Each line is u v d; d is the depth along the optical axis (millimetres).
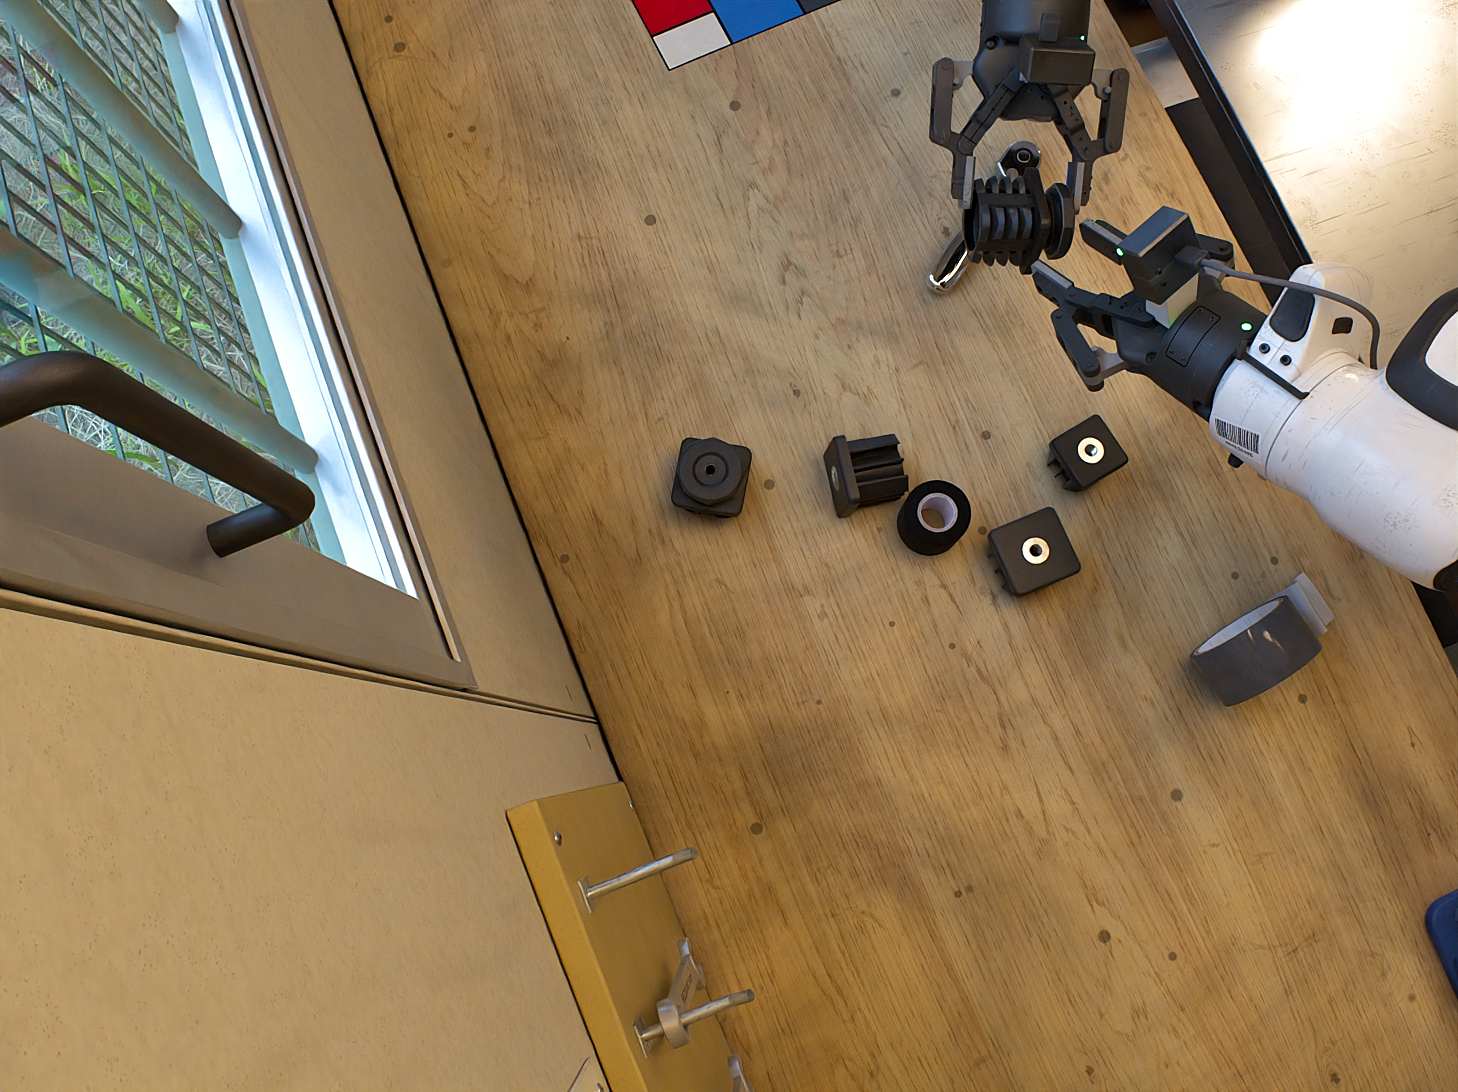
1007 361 1058
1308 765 986
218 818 255
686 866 979
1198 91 1348
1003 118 838
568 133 1107
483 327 1072
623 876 557
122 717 231
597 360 1064
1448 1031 942
